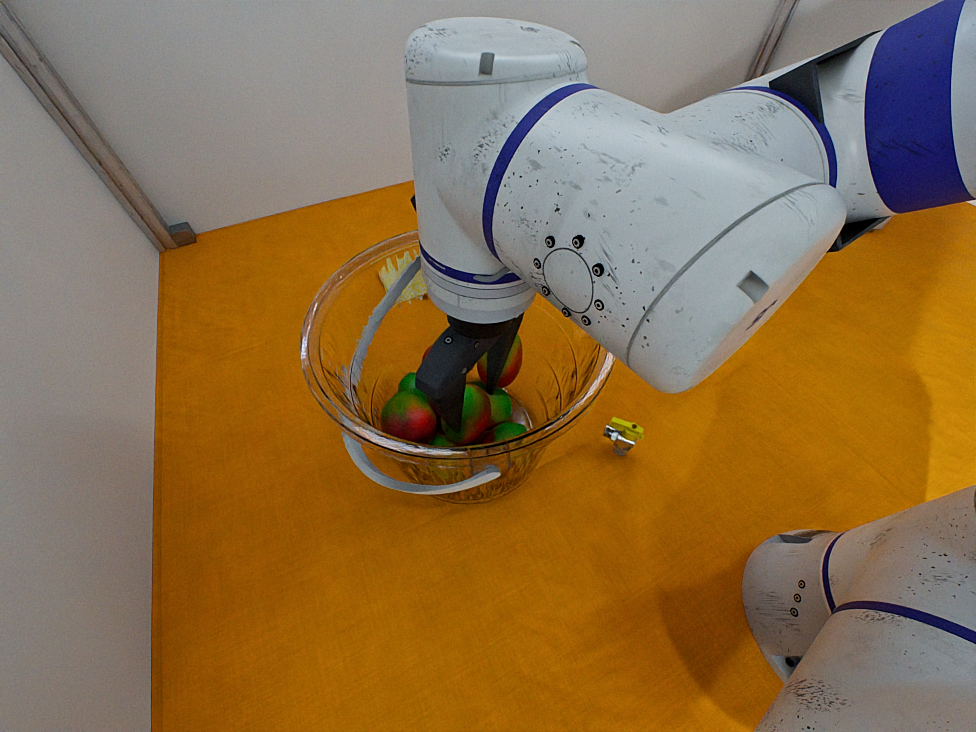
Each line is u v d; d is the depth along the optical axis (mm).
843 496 537
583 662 429
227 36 705
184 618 455
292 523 521
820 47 1142
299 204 977
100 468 468
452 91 183
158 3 640
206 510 531
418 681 420
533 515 525
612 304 157
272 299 782
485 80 177
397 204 990
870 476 554
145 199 814
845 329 725
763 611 429
